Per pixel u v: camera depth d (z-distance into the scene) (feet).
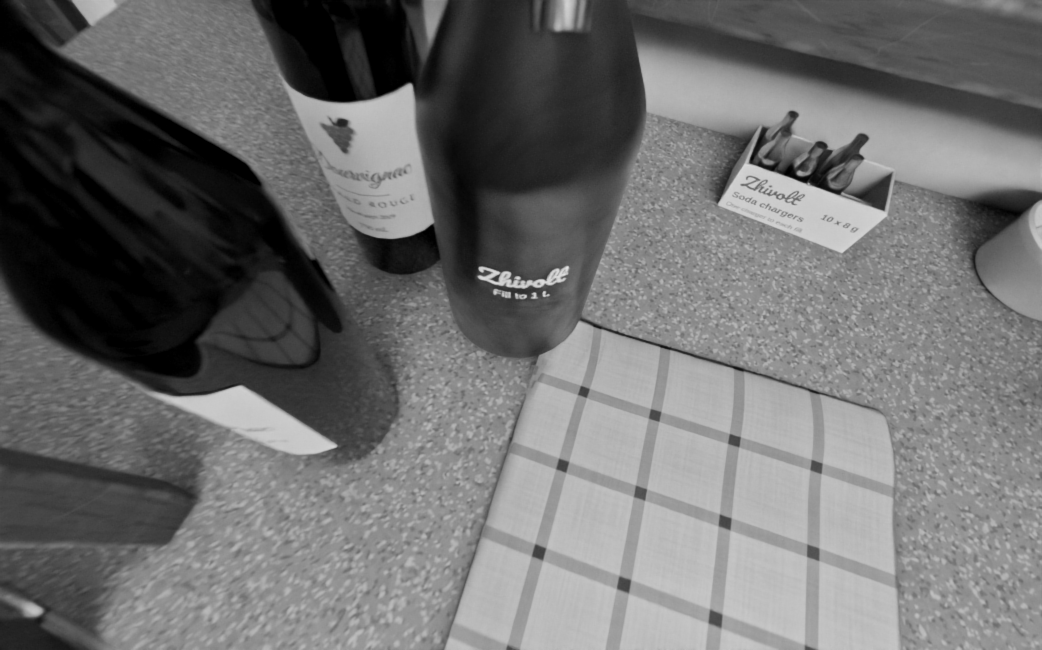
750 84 1.204
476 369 1.008
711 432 0.923
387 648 0.780
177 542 0.853
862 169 1.110
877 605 0.796
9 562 0.837
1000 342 1.040
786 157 1.178
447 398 0.978
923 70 0.670
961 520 0.873
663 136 1.334
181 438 0.939
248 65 1.474
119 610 0.804
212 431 0.946
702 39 1.159
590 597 0.799
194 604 0.808
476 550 0.837
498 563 0.815
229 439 0.938
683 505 0.866
